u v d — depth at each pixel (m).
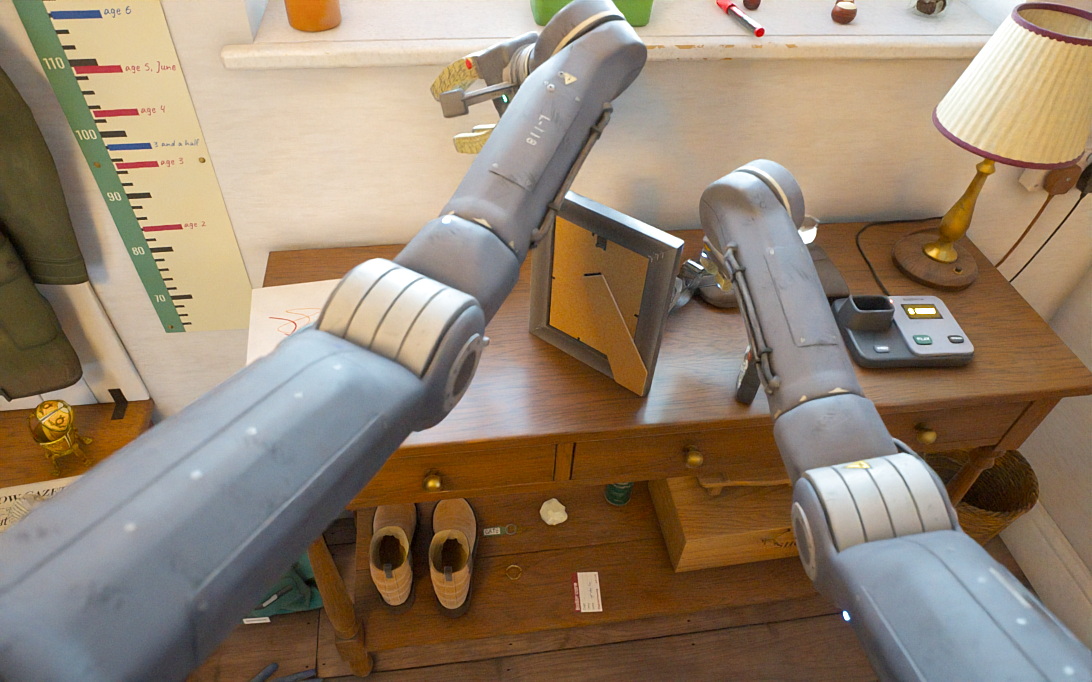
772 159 1.162
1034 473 1.538
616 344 0.915
